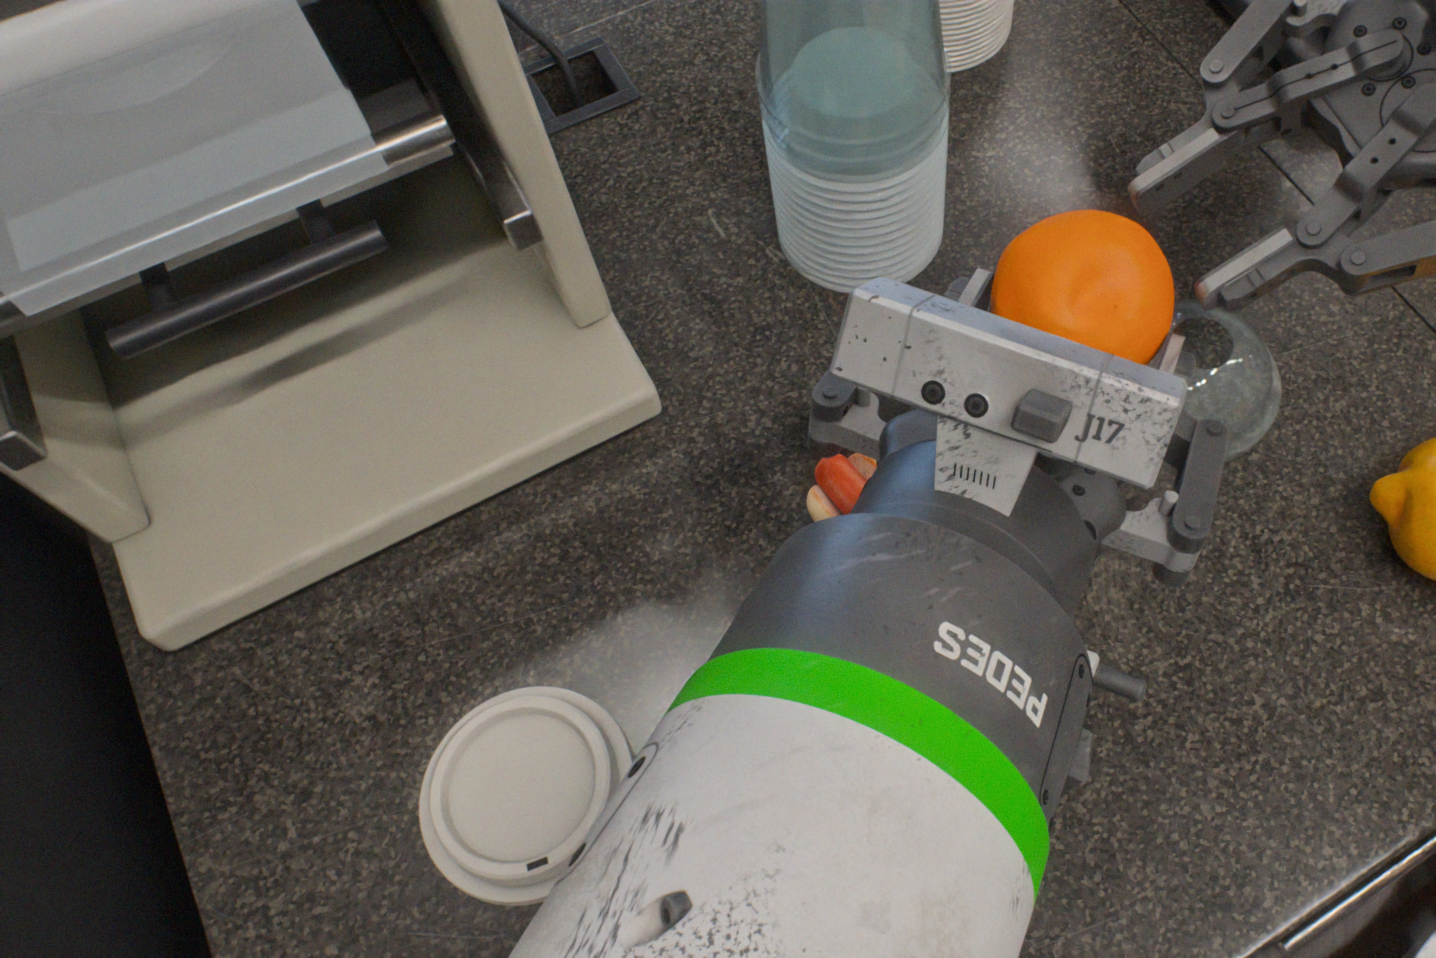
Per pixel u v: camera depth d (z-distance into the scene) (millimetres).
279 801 521
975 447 315
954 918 244
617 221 674
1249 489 599
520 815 506
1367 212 437
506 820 505
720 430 611
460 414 568
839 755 252
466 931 497
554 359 583
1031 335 310
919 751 258
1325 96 432
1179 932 501
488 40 432
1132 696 336
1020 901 267
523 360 582
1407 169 421
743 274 657
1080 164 698
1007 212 680
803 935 225
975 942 248
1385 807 526
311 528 539
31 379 489
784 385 624
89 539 578
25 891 429
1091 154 701
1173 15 757
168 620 518
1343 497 598
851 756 252
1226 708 546
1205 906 506
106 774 525
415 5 521
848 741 255
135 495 536
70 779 495
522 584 570
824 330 641
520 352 584
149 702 540
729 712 265
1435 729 543
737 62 733
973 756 265
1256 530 588
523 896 498
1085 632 562
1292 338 642
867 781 249
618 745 527
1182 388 303
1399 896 1383
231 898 502
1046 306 428
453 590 568
